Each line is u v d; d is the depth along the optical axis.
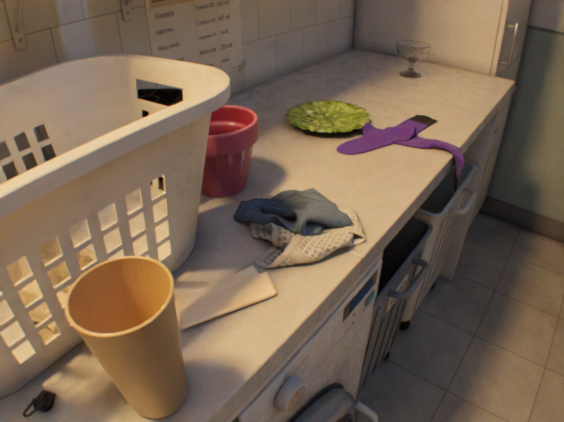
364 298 0.709
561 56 1.609
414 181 0.743
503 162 2.016
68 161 0.320
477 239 2.038
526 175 1.966
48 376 0.417
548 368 1.387
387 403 1.331
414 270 1.184
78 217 0.375
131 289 0.370
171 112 0.398
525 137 1.885
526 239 2.022
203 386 0.415
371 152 0.840
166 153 0.438
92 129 0.657
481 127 0.999
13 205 0.290
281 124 0.966
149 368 0.324
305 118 0.968
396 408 1.313
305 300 0.513
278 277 0.548
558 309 1.621
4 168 0.720
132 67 0.604
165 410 0.373
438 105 1.065
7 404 0.384
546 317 1.591
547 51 1.638
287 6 1.208
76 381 0.414
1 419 0.368
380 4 1.443
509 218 2.125
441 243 1.432
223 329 0.478
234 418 0.472
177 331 0.348
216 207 0.687
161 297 0.367
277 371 0.524
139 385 0.334
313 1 1.298
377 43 1.527
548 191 1.925
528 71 1.735
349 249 0.592
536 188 1.960
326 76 1.278
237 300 0.504
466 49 1.330
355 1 1.509
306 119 0.964
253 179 0.760
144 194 0.439
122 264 0.356
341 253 0.585
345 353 0.760
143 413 0.372
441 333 1.565
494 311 1.641
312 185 0.738
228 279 0.535
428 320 1.623
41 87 0.583
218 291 0.517
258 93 1.154
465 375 1.400
